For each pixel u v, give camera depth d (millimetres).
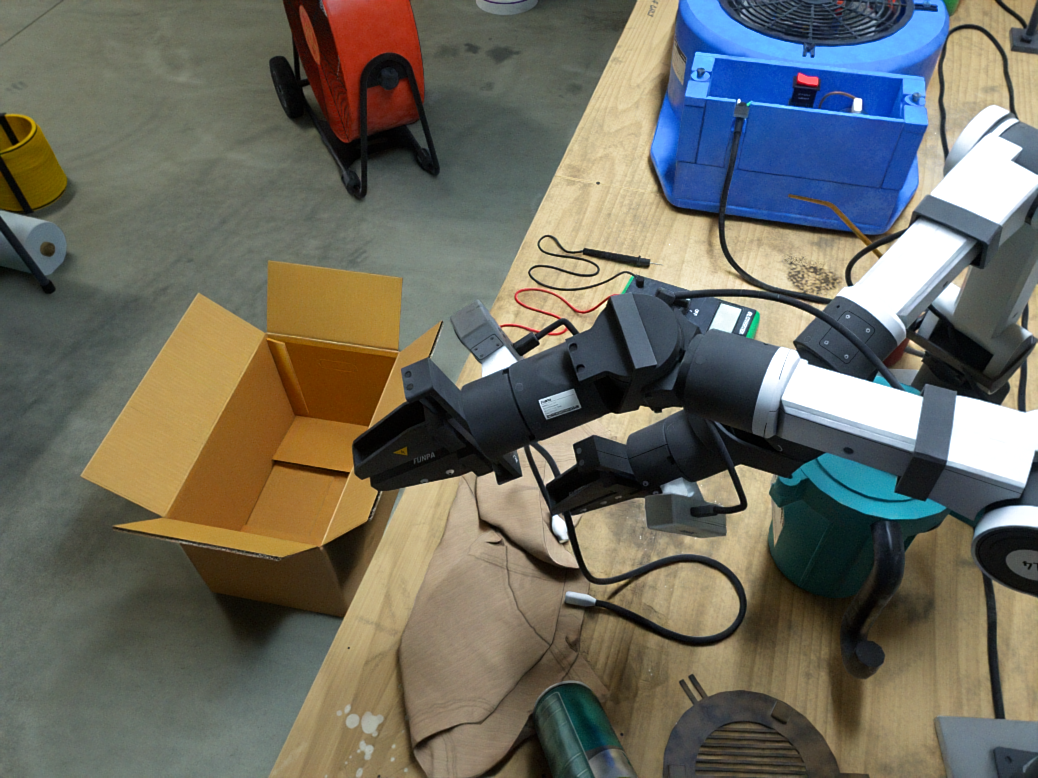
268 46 3350
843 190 1139
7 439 2130
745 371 519
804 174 1134
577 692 734
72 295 2461
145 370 2269
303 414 2118
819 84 1089
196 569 1763
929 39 1169
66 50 3361
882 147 1077
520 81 3149
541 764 754
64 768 1623
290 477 2030
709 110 1099
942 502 489
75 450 2104
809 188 1150
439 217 2654
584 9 3490
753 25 1195
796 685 794
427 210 2677
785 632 828
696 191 1199
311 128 2980
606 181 1290
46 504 2005
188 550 1694
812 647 818
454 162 2836
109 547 1928
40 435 2136
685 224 1222
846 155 1098
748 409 519
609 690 795
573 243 1200
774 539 825
